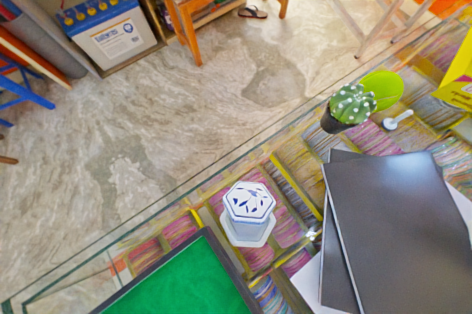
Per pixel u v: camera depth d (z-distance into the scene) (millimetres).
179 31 1498
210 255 289
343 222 277
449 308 247
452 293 251
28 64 1496
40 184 1319
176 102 1474
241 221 265
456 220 275
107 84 1535
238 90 1491
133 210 1255
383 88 299
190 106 1461
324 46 1589
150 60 1592
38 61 1319
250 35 1642
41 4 1289
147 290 278
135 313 271
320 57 1560
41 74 1572
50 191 1304
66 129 1431
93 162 1354
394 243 268
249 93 1481
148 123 1430
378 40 1432
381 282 255
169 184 1297
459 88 314
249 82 1509
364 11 1679
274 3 1736
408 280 256
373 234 271
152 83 1528
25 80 1368
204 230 274
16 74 1500
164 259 265
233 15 1709
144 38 1518
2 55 1320
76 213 1259
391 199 284
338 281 264
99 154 1370
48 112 1474
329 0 1566
